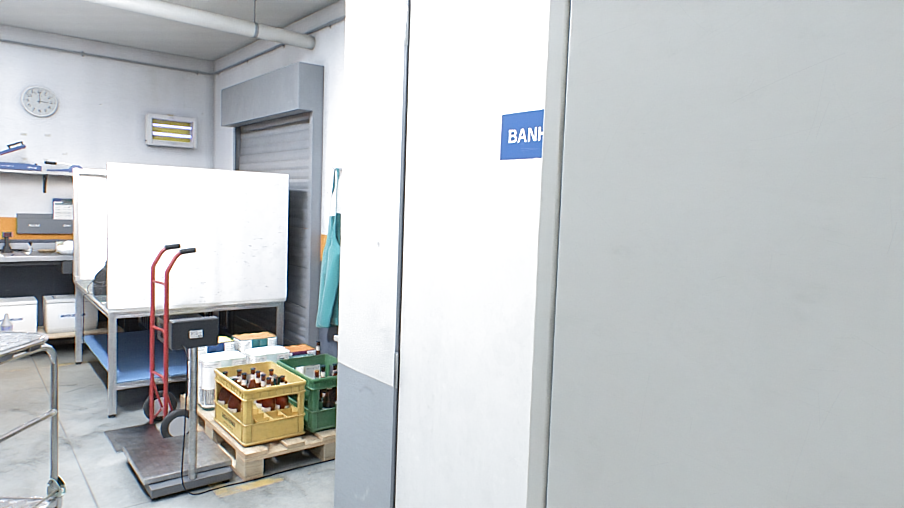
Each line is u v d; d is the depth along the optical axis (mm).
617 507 362
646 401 346
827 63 272
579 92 380
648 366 344
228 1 4572
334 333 4585
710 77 314
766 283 294
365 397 1675
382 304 1600
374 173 1621
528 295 1187
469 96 1315
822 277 275
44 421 3986
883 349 258
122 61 6104
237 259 4476
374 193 1623
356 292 1705
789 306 286
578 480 385
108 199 3956
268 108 4980
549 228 402
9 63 5571
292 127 5058
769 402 294
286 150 5169
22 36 5613
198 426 3916
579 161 380
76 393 4551
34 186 5748
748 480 302
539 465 412
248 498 3051
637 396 350
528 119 1179
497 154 1249
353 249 1714
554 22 396
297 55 5006
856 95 264
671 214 332
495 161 1254
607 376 366
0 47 5525
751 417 300
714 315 314
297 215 4972
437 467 1424
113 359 4068
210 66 6609
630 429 354
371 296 1643
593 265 373
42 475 3237
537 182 1164
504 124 1231
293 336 4997
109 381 4056
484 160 1280
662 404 338
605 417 368
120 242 4013
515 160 1209
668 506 336
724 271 309
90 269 5353
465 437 1343
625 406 357
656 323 340
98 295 4530
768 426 294
